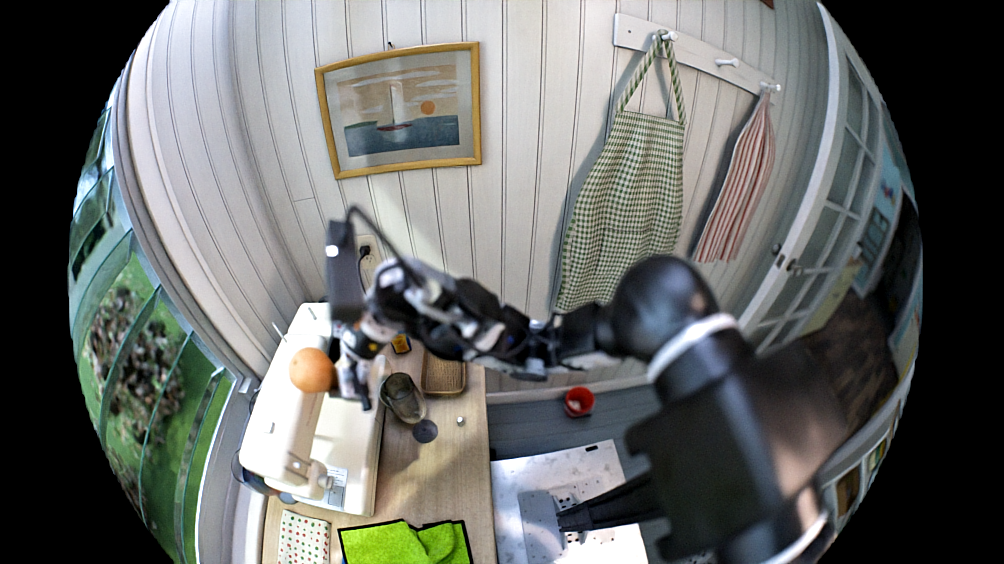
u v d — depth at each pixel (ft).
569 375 4.179
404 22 1.334
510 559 1.687
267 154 1.773
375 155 1.932
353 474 1.383
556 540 1.788
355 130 1.781
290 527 1.117
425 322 1.063
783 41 1.060
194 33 0.601
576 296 2.802
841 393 3.207
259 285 2.025
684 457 0.486
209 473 0.997
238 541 0.850
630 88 1.584
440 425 1.920
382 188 2.140
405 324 1.121
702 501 0.388
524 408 4.436
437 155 1.990
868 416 2.105
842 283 3.446
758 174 1.945
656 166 1.974
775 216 2.460
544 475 2.322
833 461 1.792
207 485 0.922
